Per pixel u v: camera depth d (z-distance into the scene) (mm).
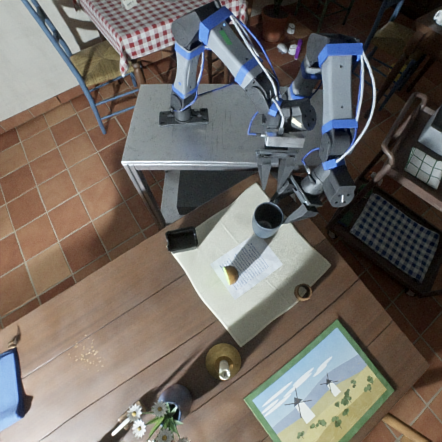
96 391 604
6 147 1831
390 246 1429
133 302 700
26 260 1484
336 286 728
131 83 2114
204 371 634
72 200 1656
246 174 1460
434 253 1393
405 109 963
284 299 711
